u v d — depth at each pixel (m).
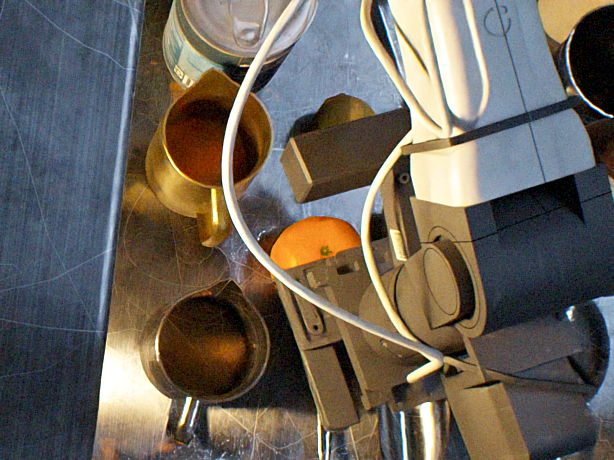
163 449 0.738
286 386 0.744
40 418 0.239
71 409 0.239
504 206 0.461
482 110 0.441
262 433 0.740
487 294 0.450
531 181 0.446
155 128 0.770
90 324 0.242
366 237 0.568
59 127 0.248
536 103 0.442
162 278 0.755
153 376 0.698
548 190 0.463
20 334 0.242
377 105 0.772
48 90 0.250
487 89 0.440
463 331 0.483
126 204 0.763
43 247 0.244
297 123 0.771
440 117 0.438
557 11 0.752
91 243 0.245
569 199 0.456
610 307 0.751
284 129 0.770
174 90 0.774
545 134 0.444
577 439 0.490
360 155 0.564
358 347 0.620
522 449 0.494
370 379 0.615
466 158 0.444
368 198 0.564
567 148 0.445
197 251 0.758
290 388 0.744
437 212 0.473
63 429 0.239
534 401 0.494
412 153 0.479
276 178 0.765
